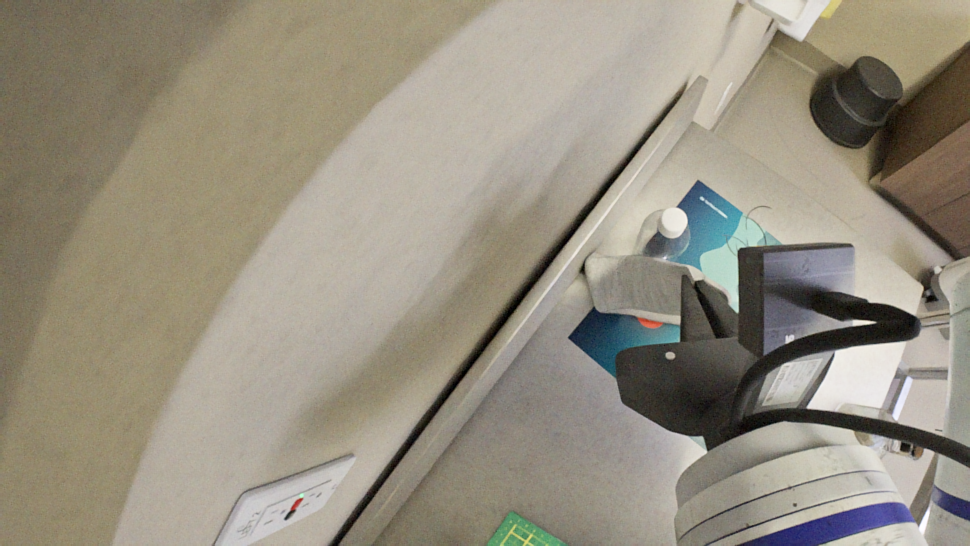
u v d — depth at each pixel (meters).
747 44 0.830
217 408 0.099
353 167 0.110
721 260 0.484
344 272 0.135
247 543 0.142
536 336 0.463
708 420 0.165
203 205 0.067
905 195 1.287
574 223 0.423
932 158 1.054
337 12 0.072
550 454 0.419
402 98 0.111
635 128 0.398
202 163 0.062
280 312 0.112
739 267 0.131
